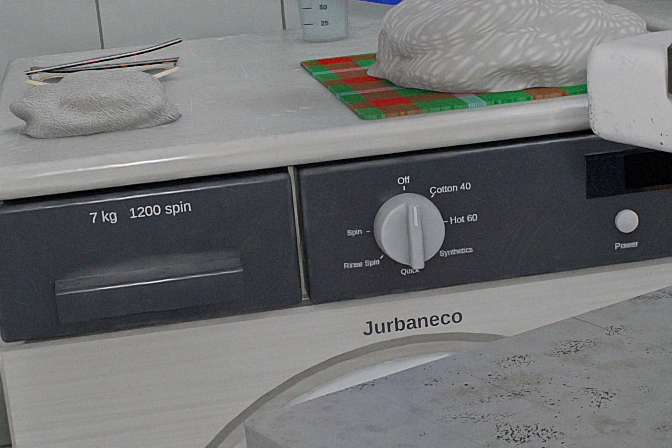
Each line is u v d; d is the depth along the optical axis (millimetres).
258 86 1244
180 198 1038
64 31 1599
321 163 1061
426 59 1130
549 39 1112
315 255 1065
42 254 1031
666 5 1505
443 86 1117
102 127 1099
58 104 1111
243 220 1050
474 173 1070
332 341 1089
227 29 1628
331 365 1102
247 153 1037
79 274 1039
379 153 1056
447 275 1086
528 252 1092
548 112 1068
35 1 1586
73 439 1074
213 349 1075
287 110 1129
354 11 1647
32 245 1029
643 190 1094
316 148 1044
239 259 1051
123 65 1313
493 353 784
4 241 1025
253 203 1048
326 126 1057
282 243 1059
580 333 802
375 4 1649
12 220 1022
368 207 1063
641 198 1097
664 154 1090
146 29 1613
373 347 1101
